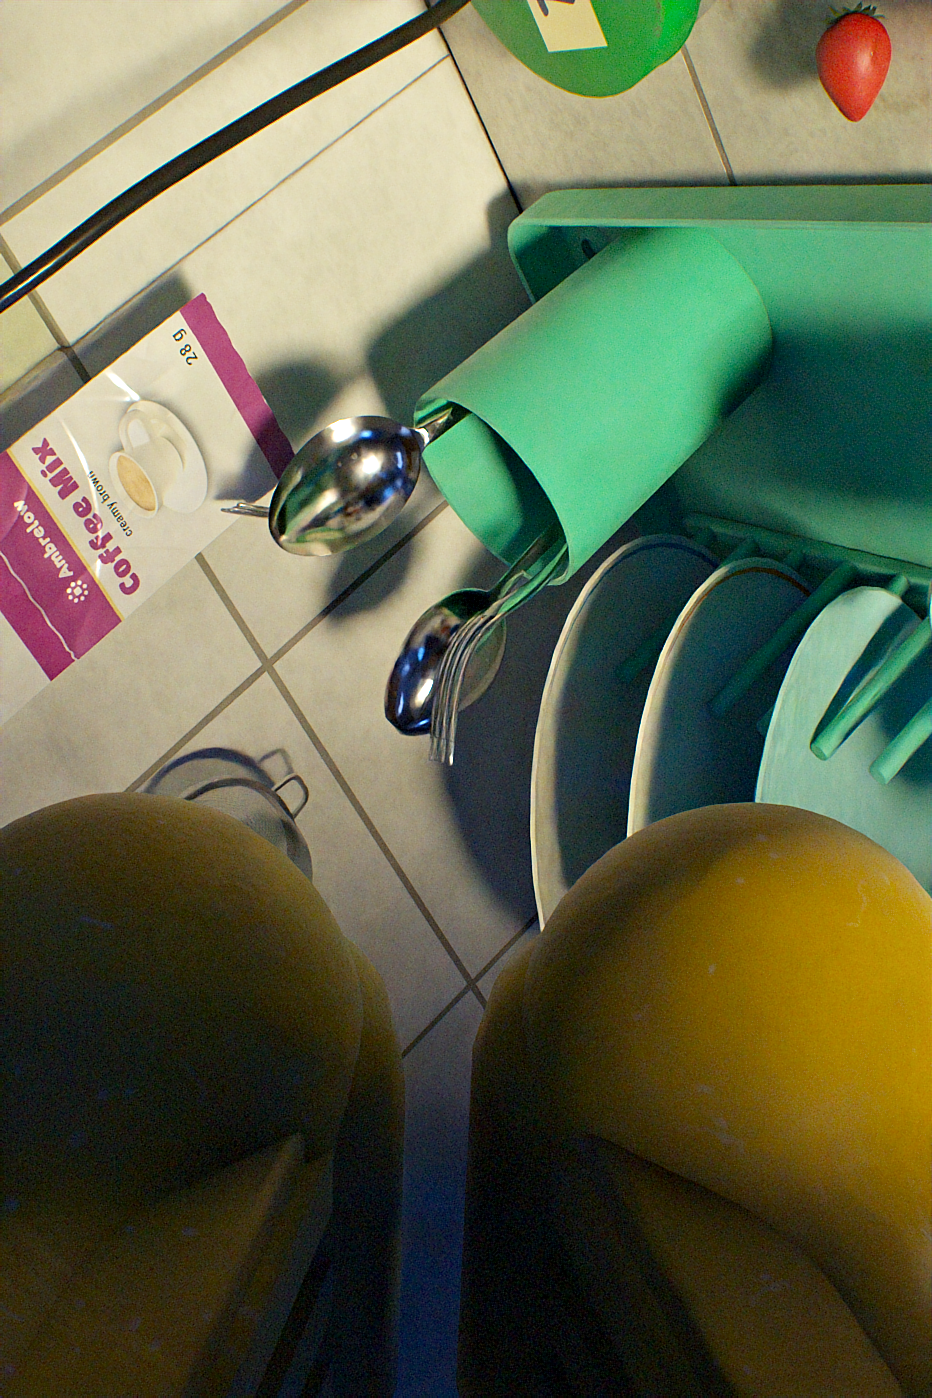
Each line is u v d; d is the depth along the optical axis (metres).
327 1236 0.058
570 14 0.483
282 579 0.637
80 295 0.560
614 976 0.055
